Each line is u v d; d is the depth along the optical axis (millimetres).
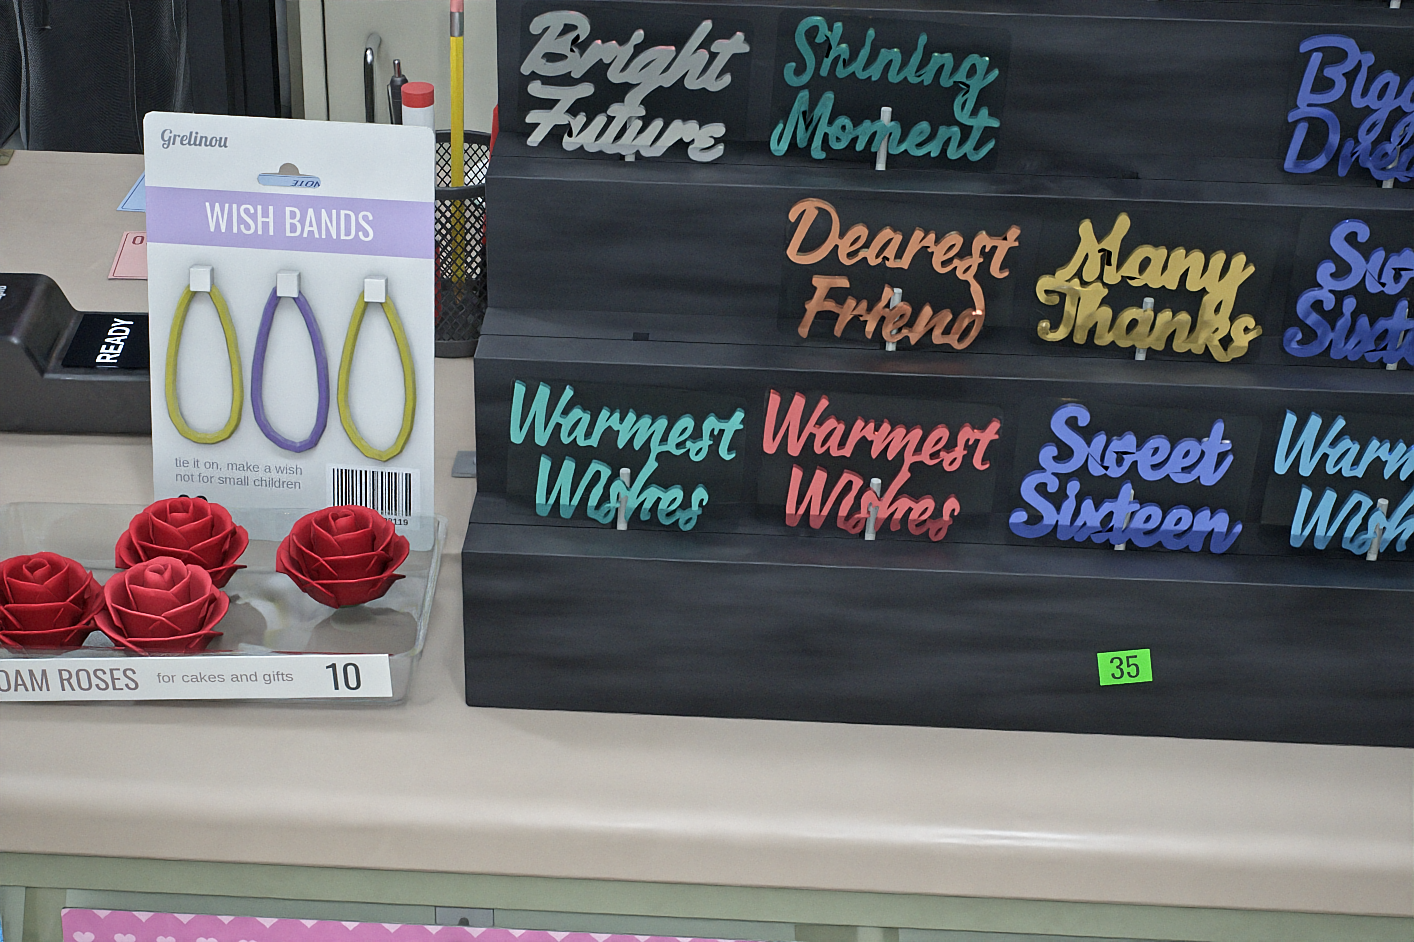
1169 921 1344
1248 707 1360
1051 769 1348
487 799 1324
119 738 1360
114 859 1363
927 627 1351
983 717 1371
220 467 1503
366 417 1487
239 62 2639
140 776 1335
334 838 1326
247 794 1327
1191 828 1311
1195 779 1343
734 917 1357
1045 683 1361
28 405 1595
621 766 1346
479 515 1375
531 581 1353
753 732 1370
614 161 1392
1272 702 1358
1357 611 1335
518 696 1380
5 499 1546
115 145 2543
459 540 1515
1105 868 1310
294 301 1472
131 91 2536
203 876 1364
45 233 1825
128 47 2517
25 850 1339
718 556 1346
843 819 1315
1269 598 1334
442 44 2532
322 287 1469
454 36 1685
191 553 1424
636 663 1369
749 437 1372
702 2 1387
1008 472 1373
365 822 1322
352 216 1456
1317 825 1314
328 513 1445
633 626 1360
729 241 1384
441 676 1407
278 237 1463
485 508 1380
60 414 1597
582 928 1388
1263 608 1337
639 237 1386
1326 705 1357
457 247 1725
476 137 1711
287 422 1492
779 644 1360
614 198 1378
